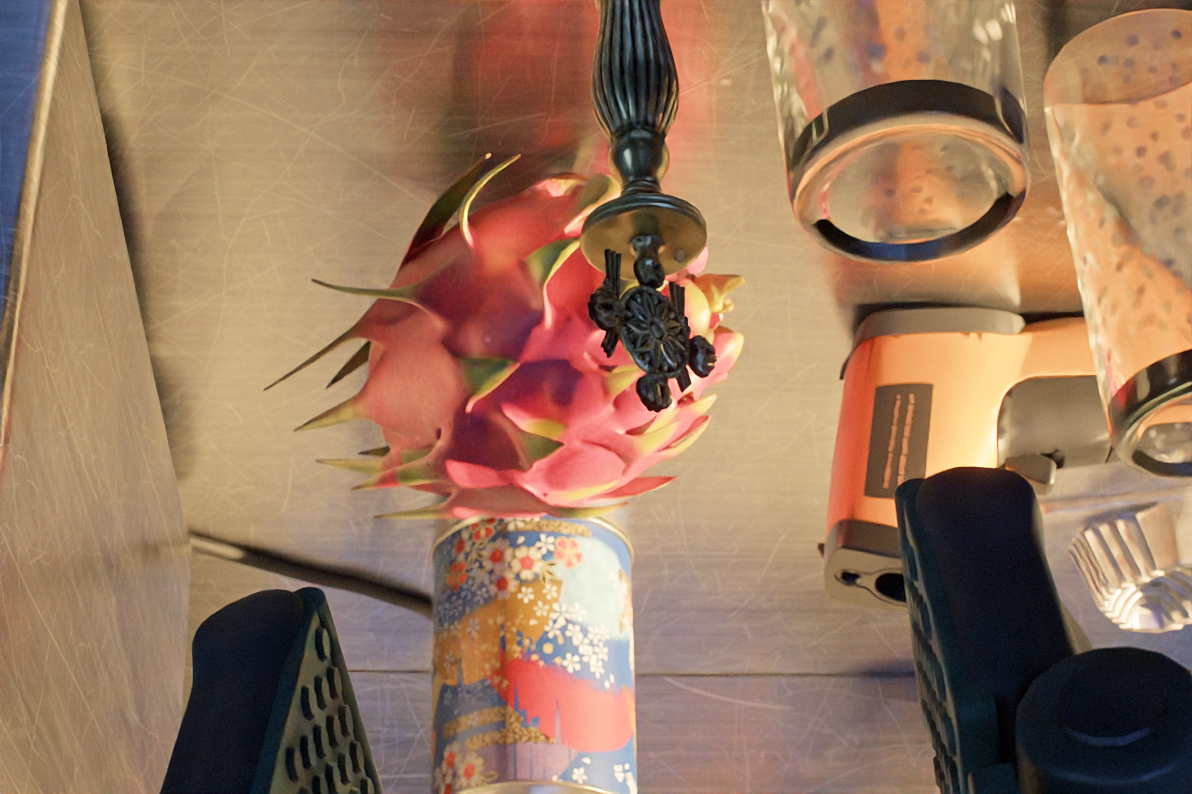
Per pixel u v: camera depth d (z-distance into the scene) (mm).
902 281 640
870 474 621
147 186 590
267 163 582
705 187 597
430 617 823
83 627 517
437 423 549
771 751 877
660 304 352
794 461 735
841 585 632
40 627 461
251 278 631
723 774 870
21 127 456
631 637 769
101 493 544
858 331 654
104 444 548
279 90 555
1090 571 778
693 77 555
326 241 615
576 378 538
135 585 605
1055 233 619
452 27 536
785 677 894
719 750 875
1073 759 148
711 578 812
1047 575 171
